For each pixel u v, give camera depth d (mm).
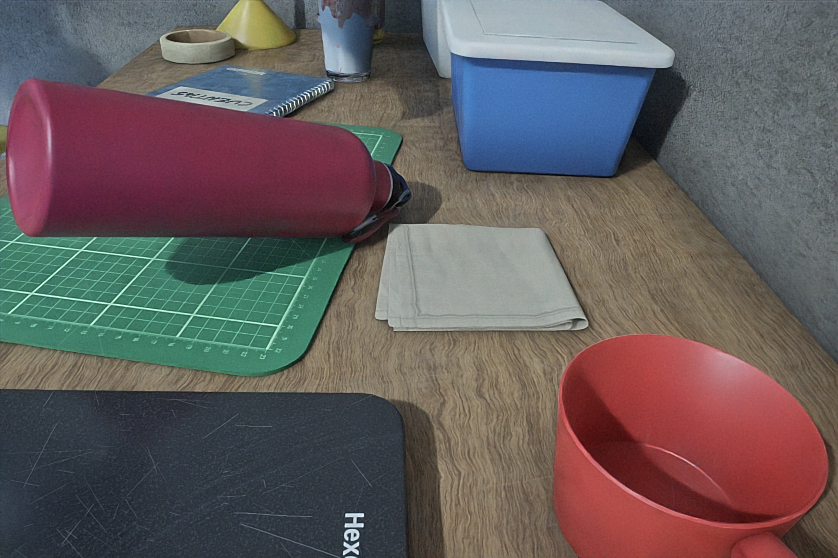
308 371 317
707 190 496
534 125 508
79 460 241
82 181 271
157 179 295
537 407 304
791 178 392
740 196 449
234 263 393
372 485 239
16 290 357
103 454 244
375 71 788
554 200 500
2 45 977
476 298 372
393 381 315
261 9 863
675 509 255
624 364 265
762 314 381
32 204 290
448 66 763
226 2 962
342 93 705
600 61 464
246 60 803
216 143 317
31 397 267
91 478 234
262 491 234
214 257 398
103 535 215
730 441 258
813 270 370
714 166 485
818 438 215
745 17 443
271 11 877
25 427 253
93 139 272
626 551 209
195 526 220
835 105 352
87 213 281
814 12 369
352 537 220
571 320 352
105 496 228
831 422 305
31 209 289
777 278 405
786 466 229
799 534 249
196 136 310
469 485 263
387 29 997
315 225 382
